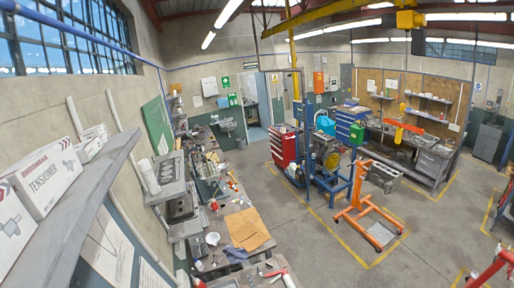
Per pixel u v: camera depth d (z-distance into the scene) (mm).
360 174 2102
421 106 2844
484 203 1882
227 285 1065
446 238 1706
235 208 1788
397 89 3244
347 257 1956
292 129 3532
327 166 2783
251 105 6268
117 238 456
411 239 1910
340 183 3288
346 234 2271
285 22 2707
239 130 5145
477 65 2650
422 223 2068
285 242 2332
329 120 4781
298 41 4796
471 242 1471
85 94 496
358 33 5469
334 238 2254
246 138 5326
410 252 1752
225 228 1560
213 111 4650
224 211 1763
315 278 1797
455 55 3167
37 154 144
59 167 180
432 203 2326
